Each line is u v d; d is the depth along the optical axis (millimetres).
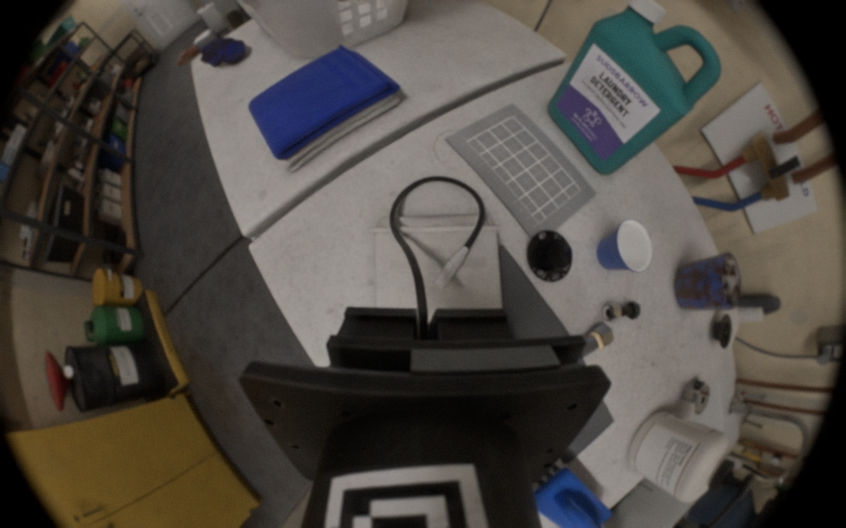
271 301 1238
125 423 585
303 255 294
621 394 250
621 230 254
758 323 235
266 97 269
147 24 1295
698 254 272
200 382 1178
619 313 246
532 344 67
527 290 277
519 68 332
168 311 1265
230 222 1320
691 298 230
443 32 351
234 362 1194
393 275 256
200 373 1187
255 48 374
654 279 271
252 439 1120
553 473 225
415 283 174
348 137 317
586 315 270
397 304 252
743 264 266
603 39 150
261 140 325
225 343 1212
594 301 272
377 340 71
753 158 142
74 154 825
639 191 292
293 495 1057
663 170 297
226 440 1117
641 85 151
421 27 356
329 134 294
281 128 259
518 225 290
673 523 221
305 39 293
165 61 1843
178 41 1938
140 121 1621
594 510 181
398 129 322
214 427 1131
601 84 196
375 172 307
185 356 1205
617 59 154
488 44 343
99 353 655
